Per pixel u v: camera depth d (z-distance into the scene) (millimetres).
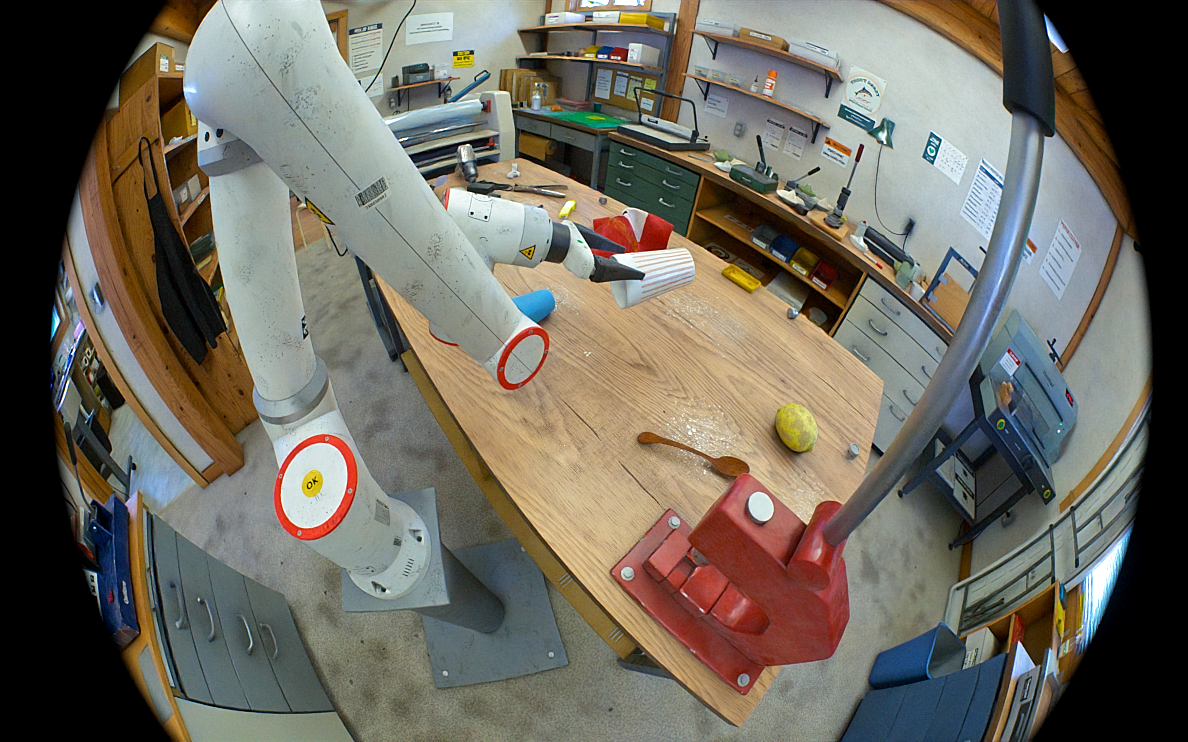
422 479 1314
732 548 259
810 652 230
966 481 1265
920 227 1422
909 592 1076
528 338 375
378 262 207
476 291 289
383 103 2197
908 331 1274
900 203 1470
